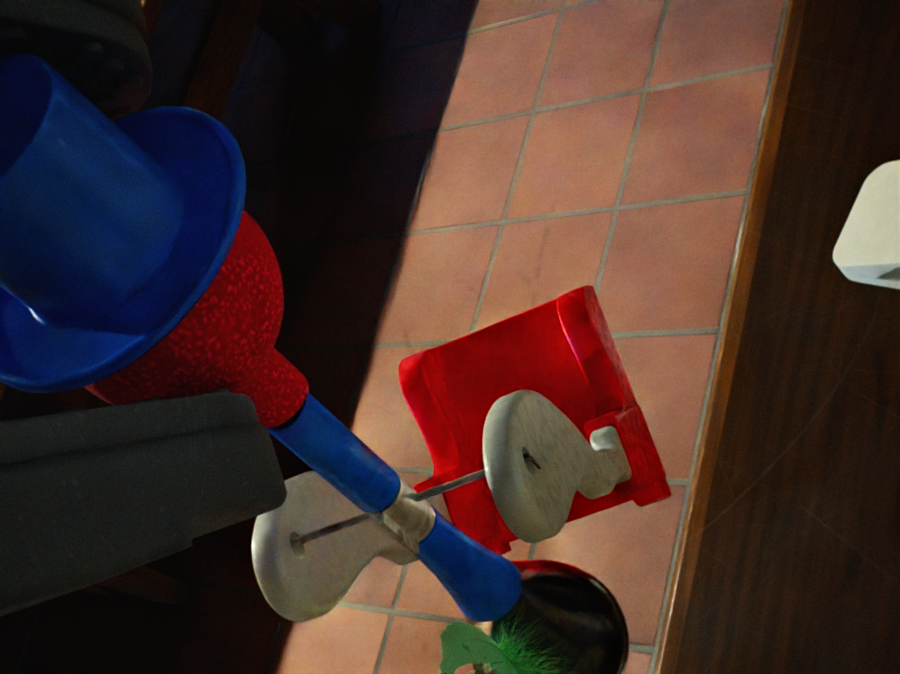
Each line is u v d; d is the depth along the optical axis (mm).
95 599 2008
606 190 1711
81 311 108
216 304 111
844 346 433
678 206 1616
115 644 1924
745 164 1578
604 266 1649
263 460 108
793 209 473
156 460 97
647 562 1404
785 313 454
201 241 107
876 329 428
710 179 1603
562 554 1481
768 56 1637
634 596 1394
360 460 143
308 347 1962
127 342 105
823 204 466
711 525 434
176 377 112
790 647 396
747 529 424
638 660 1355
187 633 1832
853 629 386
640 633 1369
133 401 115
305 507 164
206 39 2103
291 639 1695
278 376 129
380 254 1955
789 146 488
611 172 1720
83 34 108
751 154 1580
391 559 192
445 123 2005
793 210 473
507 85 1950
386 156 2064
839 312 440
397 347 1831
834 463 415
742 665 403
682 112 1688
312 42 2379
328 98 2254
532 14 1993
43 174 98
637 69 1782
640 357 1542
